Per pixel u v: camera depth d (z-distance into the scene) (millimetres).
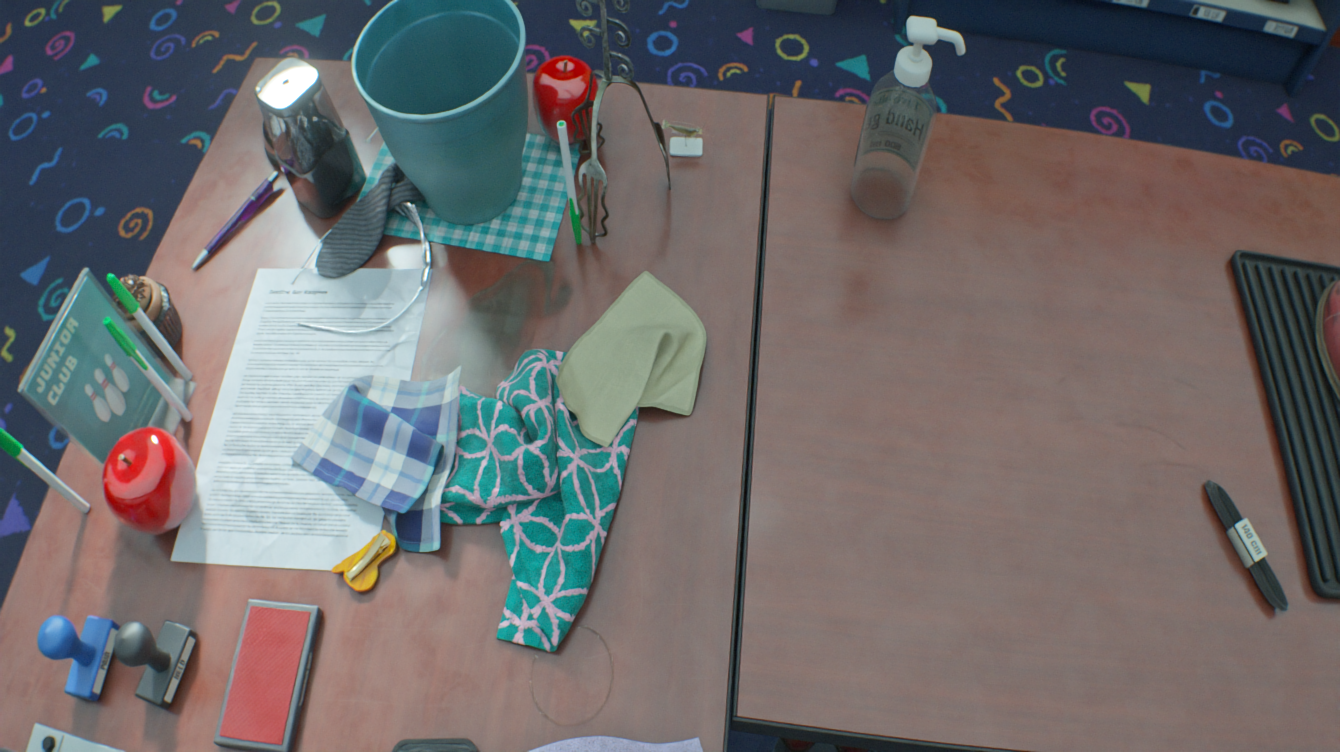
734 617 674
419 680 649
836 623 671
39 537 703
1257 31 2231
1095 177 911
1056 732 626
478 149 768
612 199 894
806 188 901
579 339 791
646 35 2415
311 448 746
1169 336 806
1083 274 844
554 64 884
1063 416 763
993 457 743
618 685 648
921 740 627
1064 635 663
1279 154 2207
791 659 657
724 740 628
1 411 1807
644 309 822
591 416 753
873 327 812
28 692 634
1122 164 922
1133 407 767
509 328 812
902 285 837
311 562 695
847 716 636
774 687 647
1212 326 813
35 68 2430
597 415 754
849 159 922
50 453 1753
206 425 760
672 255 856
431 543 697
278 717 621
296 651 647
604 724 634
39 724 619
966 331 809
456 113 719
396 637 666
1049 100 2288
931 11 2389
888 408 768
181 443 751
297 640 651
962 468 738
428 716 636
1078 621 669
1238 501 718
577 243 862
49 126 2288
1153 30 2304
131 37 2478
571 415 752
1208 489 719
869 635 666
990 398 772
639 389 755
